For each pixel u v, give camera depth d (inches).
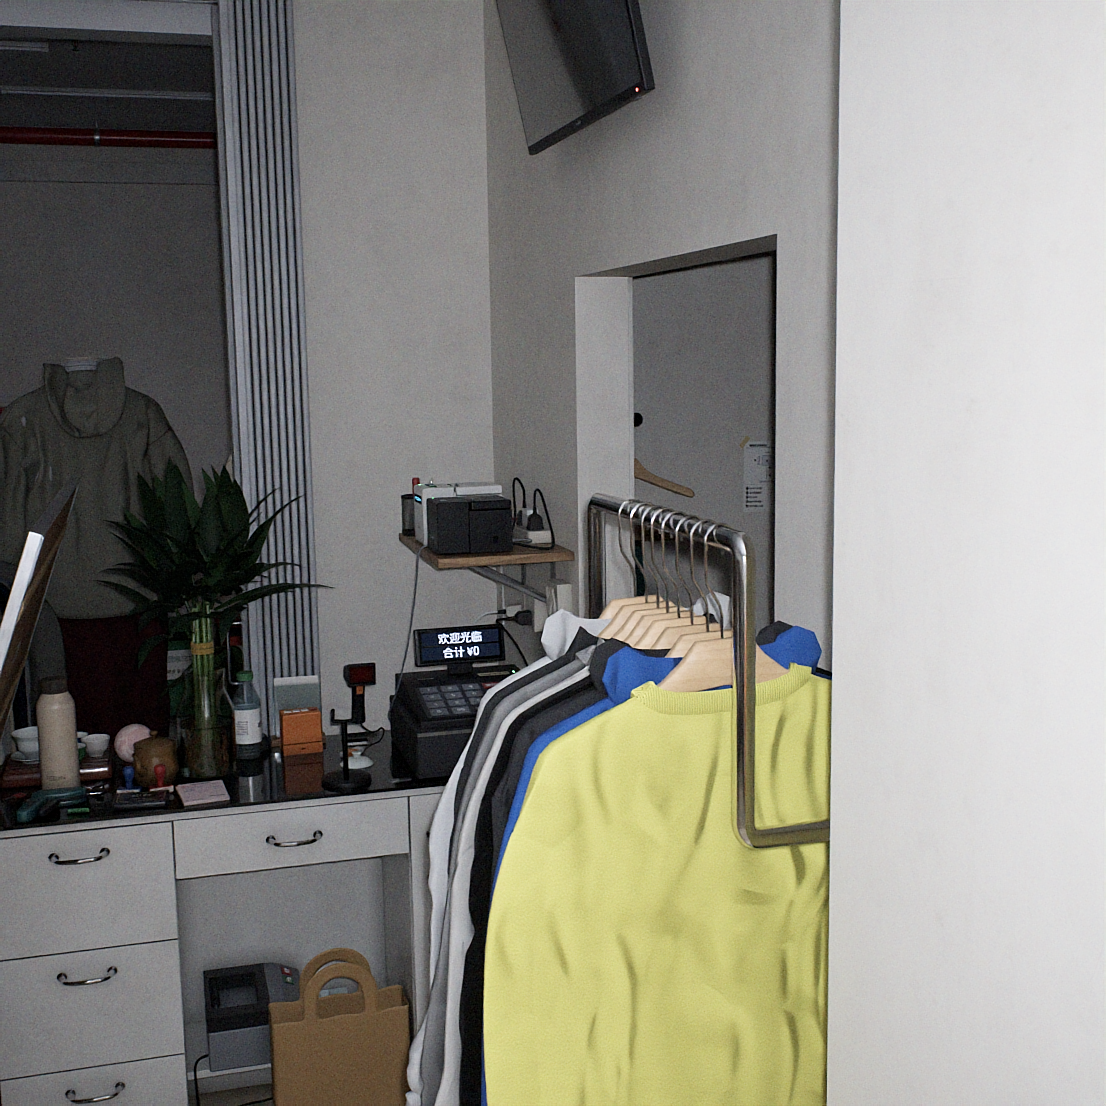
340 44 137.42
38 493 153.96
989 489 37.53
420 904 119.56
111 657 160.10
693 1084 60.91
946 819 40.55
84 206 272.24
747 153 81.36
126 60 211.74
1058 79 33.77
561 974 58.21
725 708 58.93
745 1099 61.88
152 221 276.10
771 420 159.96
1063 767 35.06
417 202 141.56
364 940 136.42
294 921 134.19
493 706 65.43
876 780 44.48
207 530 114.76
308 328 140.18
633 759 57.76
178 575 114.58
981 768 38.64
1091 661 33.77
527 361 131.76
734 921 60.57
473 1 140.47
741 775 56.87
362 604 145.46
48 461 154.67
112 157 272.48
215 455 285.46
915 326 40.71
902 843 43.09
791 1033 62.93
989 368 37.22
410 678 128.91
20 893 110.07
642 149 98.37
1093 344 33.05
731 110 83.22
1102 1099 34.29
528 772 57.86
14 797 115.96
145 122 265.58
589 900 58.11
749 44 80.28
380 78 138.92
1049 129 34.21
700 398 157.16
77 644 158.77
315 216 138.93
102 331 276.20
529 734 59.41
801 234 75.23
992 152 36.55
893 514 42.52
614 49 91.50
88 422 154.29
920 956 42.41
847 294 44.57
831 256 72.07
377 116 139.33
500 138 137.01
